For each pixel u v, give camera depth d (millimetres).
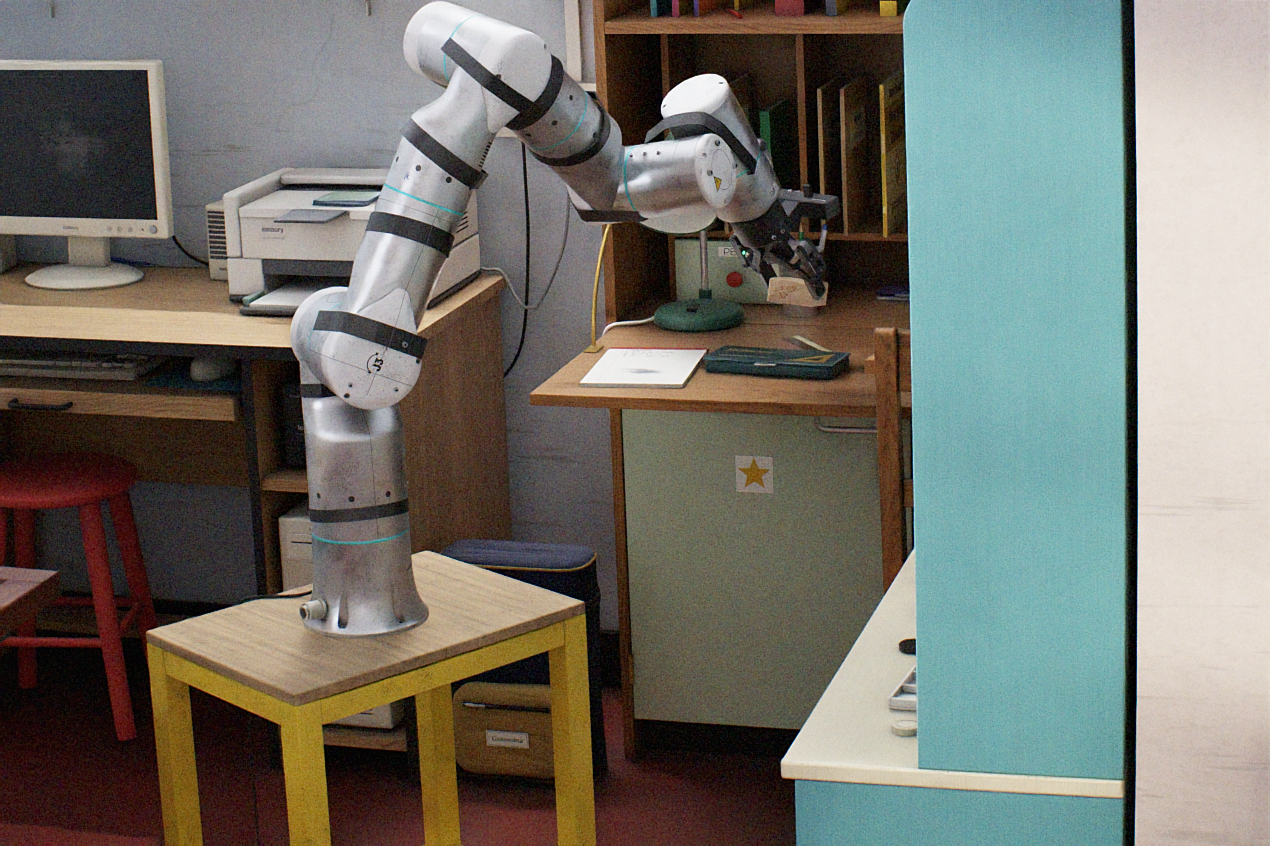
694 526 4321
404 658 3315
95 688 4811
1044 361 2576
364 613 3401
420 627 3426
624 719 4407
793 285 3834
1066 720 2622
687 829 4122
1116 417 2564
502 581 3597
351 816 4215
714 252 4393
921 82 2570
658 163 3618
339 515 3389
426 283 3332
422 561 3693
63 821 4215
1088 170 2537
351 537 3393
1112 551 2584
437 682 3350
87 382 4456
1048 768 2634
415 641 3375
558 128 3510
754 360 3943
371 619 3401
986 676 2638
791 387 3866
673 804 4221
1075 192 2543
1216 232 2499
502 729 4286
